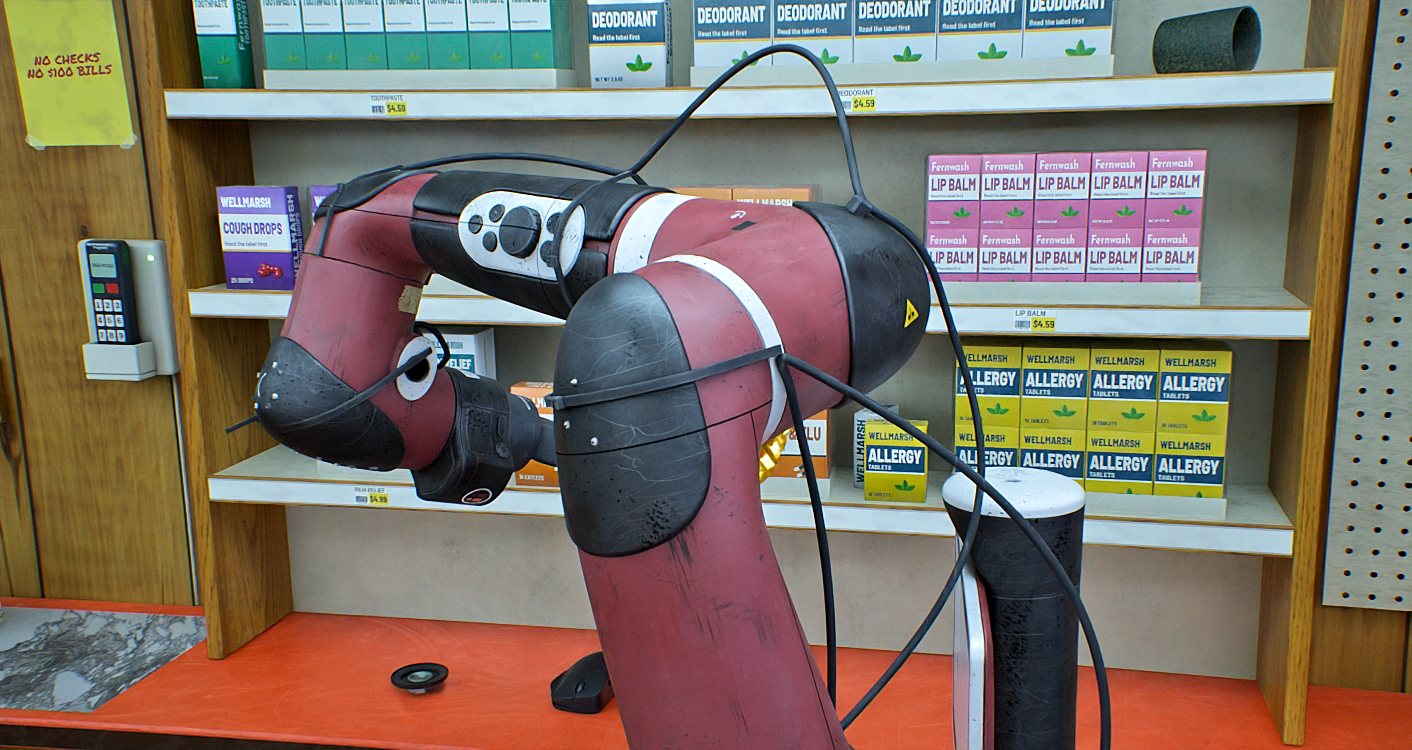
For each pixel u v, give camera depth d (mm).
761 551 607
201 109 1522
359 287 946
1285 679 1408
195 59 1584
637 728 629
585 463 610
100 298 1726
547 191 841
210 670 1647
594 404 602
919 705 1512
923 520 1449
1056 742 809
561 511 1536
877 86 1363
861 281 676
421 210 897
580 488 615
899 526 1456
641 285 611
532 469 1553
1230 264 1482
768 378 622
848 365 678
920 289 711
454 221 881
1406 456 1479
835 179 1551
